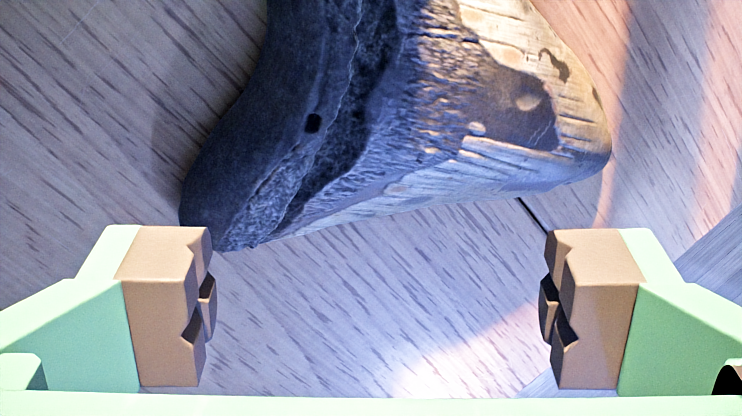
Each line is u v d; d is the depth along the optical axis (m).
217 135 0.188
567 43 0.220
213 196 0.189
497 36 0.196
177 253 0.103
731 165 0.269
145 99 0.188
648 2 0.222
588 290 0.097
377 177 0.202
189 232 0.108
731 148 0.264
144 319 0.100
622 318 0.099
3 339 0.083
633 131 0.245
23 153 0.185
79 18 0.173
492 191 0.227
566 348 0.102
